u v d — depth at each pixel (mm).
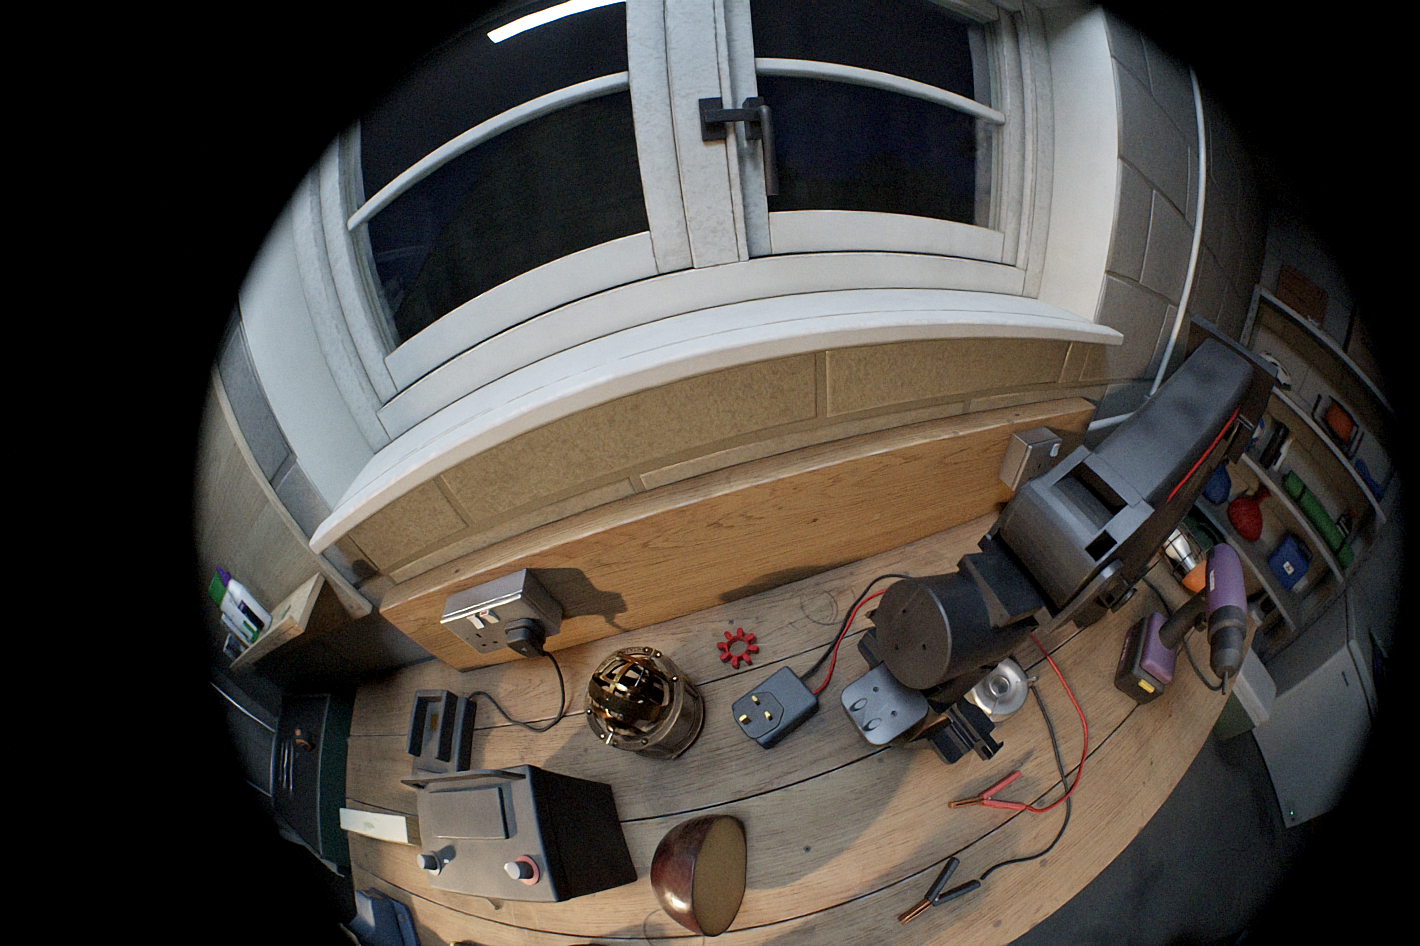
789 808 308
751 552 440
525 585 315
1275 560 686
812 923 211
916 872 244
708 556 418
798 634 460
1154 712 298
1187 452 119
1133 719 303
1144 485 132
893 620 192
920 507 497
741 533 410
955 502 521
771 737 329
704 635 464
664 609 461
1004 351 401
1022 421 442
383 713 309
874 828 285
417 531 274
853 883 243
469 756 304
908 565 526
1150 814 202
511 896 114
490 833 148
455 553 319
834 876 250
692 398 326
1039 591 178
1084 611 401
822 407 386
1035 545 164
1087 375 488
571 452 312
